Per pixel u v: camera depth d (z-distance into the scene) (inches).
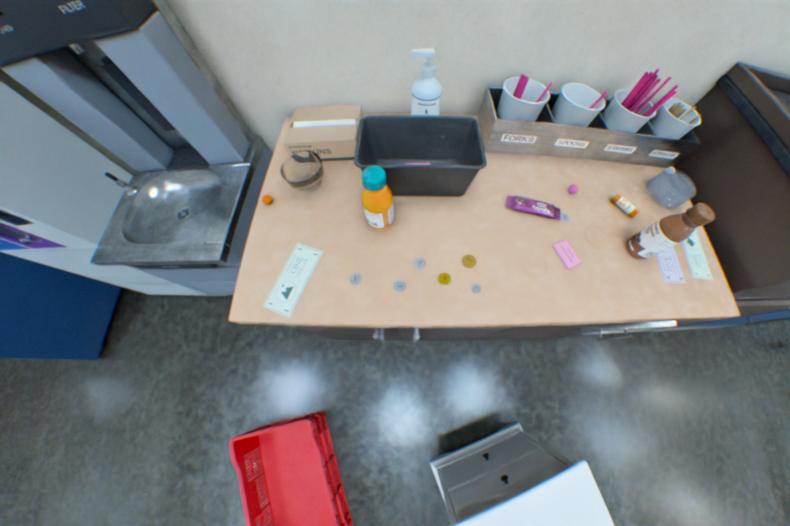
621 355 50.52
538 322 18.31
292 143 21.38
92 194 25.73
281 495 41.06
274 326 52.97
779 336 51.18
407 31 18.56
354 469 43.49
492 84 22.96
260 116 26.01
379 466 43.74
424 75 19.28
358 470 43.44
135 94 19.59
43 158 20.40
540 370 49.80
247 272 19.67
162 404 46.56
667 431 44.68
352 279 19.40
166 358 50.00
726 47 16.66
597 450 44.02
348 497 41.72
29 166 19.30
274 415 46.64
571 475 25.46
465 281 19.43
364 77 22.49
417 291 19.15
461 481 33.85
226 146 24.57
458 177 19.04
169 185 27.88
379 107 25.82
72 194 23.54
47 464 40.90
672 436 44.28
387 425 46.38
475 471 35.20
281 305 18.69
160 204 27.47
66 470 40.79
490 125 21.95
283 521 39.48
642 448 43.76
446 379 49.43
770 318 36.41
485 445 42.45
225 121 23.24
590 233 21.03
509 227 21.13
